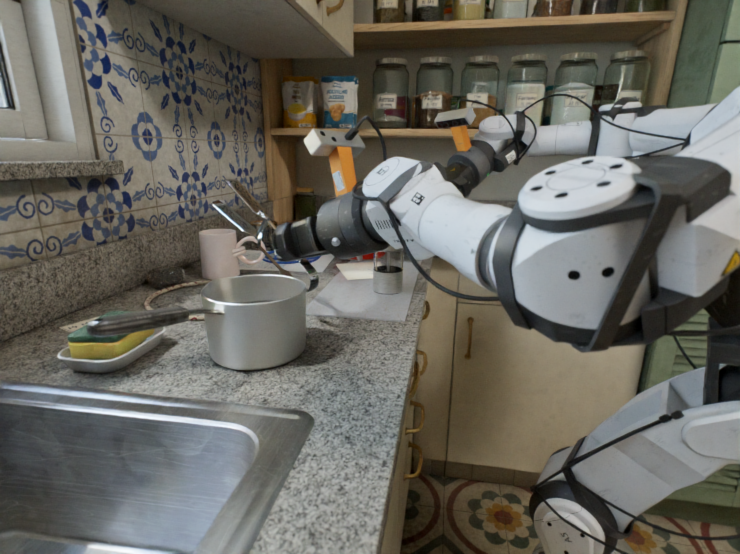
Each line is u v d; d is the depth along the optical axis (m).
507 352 1.441
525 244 0.323
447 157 1.730
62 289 0.760
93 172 0.793
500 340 1.433
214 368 0.592
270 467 0.406
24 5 0.751
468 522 1.489
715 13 1.131
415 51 1.646
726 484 1.411
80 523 0.532
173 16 1.019
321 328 0.728
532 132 0.987
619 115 0.927
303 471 0.405
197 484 0.492
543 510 0.782
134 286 0.933
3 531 0.545
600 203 0.281
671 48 1.299
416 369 0.779
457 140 0.977
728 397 0.631
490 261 0.358
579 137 0.982
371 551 0.326
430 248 0.458
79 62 0.804
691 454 0.642
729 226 0.283
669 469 0.676
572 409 1.458
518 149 0.999
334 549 0.327
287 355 0.596
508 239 0.333
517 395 1.477
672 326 0.318
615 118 0.932
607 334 0.326
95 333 0.428
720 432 0.608
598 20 1.313
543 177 0.332
